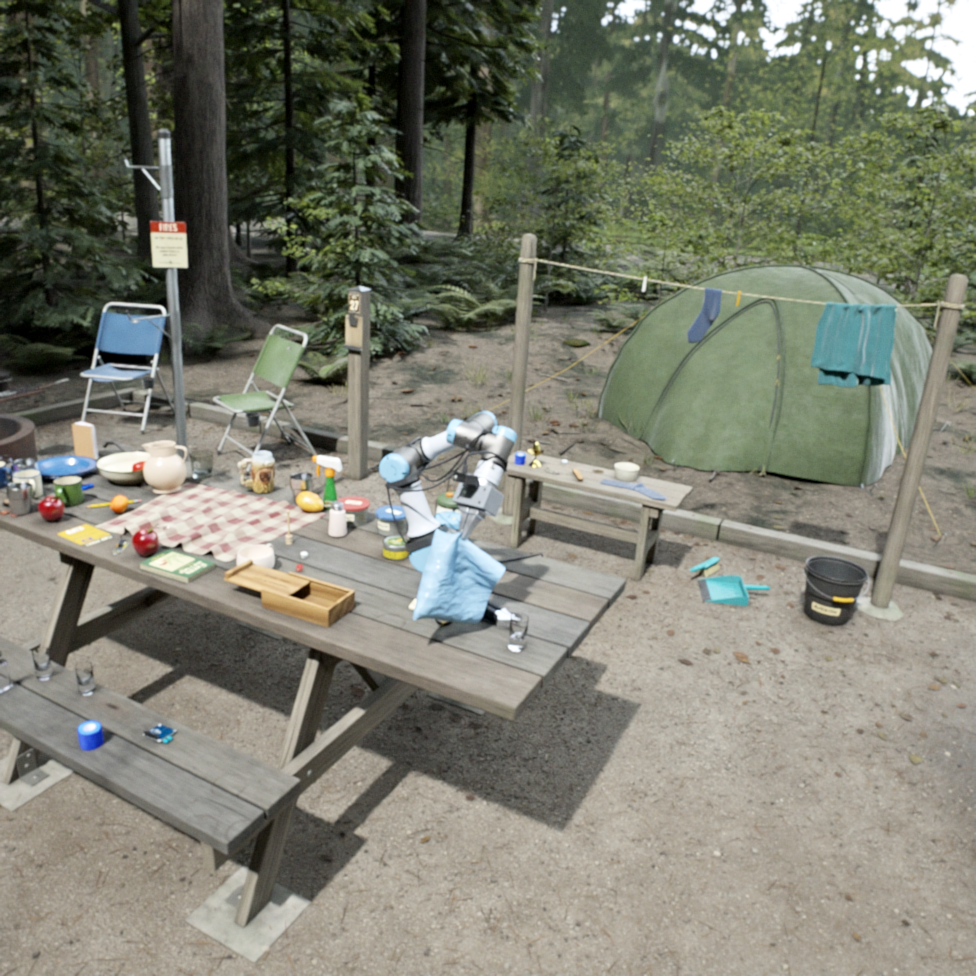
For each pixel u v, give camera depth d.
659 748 2.808
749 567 4.301
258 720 2.823
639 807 2.522
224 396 5.386
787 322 6.023
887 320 3.556
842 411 5.548
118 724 2.071
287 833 2.098
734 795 2.596
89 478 2.890
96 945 1.928
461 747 2.754
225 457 5.503
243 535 2.493
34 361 7.042
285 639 3.344
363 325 4.899
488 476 1.906
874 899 2.207
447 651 1.939
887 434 5.768
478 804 2.496
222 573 2.251
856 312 3.610
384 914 2.083
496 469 1.915
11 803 2.348
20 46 6.978
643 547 4.000
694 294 6.500
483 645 1.975
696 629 3.629
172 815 1.788
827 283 6.118
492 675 1.852
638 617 3.706
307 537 2.524
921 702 3.158
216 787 1.879
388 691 2.361
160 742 2.016
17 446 4.255
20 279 7.459
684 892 2.207
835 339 3.676
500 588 2.269
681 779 2.658
